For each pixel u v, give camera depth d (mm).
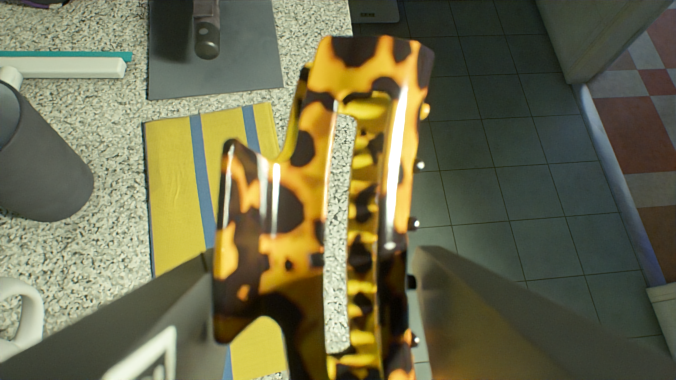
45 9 422
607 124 1528
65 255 326
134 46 411
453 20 1682
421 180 1382
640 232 1358
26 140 258
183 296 69
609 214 1380
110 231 336
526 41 1664
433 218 1331
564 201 1388
